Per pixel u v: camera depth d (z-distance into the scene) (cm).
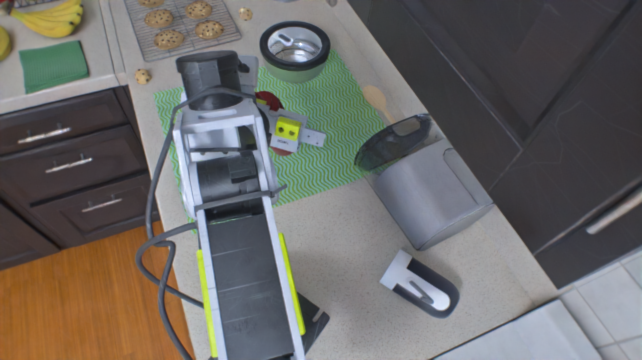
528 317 69.7
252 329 30.7
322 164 90.1
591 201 22.5
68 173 124.8
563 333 64.7
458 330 72.5
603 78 19.7
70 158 120.2
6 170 114.3
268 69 101.2
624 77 18.7
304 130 54.1
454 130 32.3
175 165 88.0
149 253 172.6
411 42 34.1
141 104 96.9
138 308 160.2
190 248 78.2
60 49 103.4
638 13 17.4
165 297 163.1
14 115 102.2
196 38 110.5
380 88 103.9
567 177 23.5
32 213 136.0
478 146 30.1
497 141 28.1
